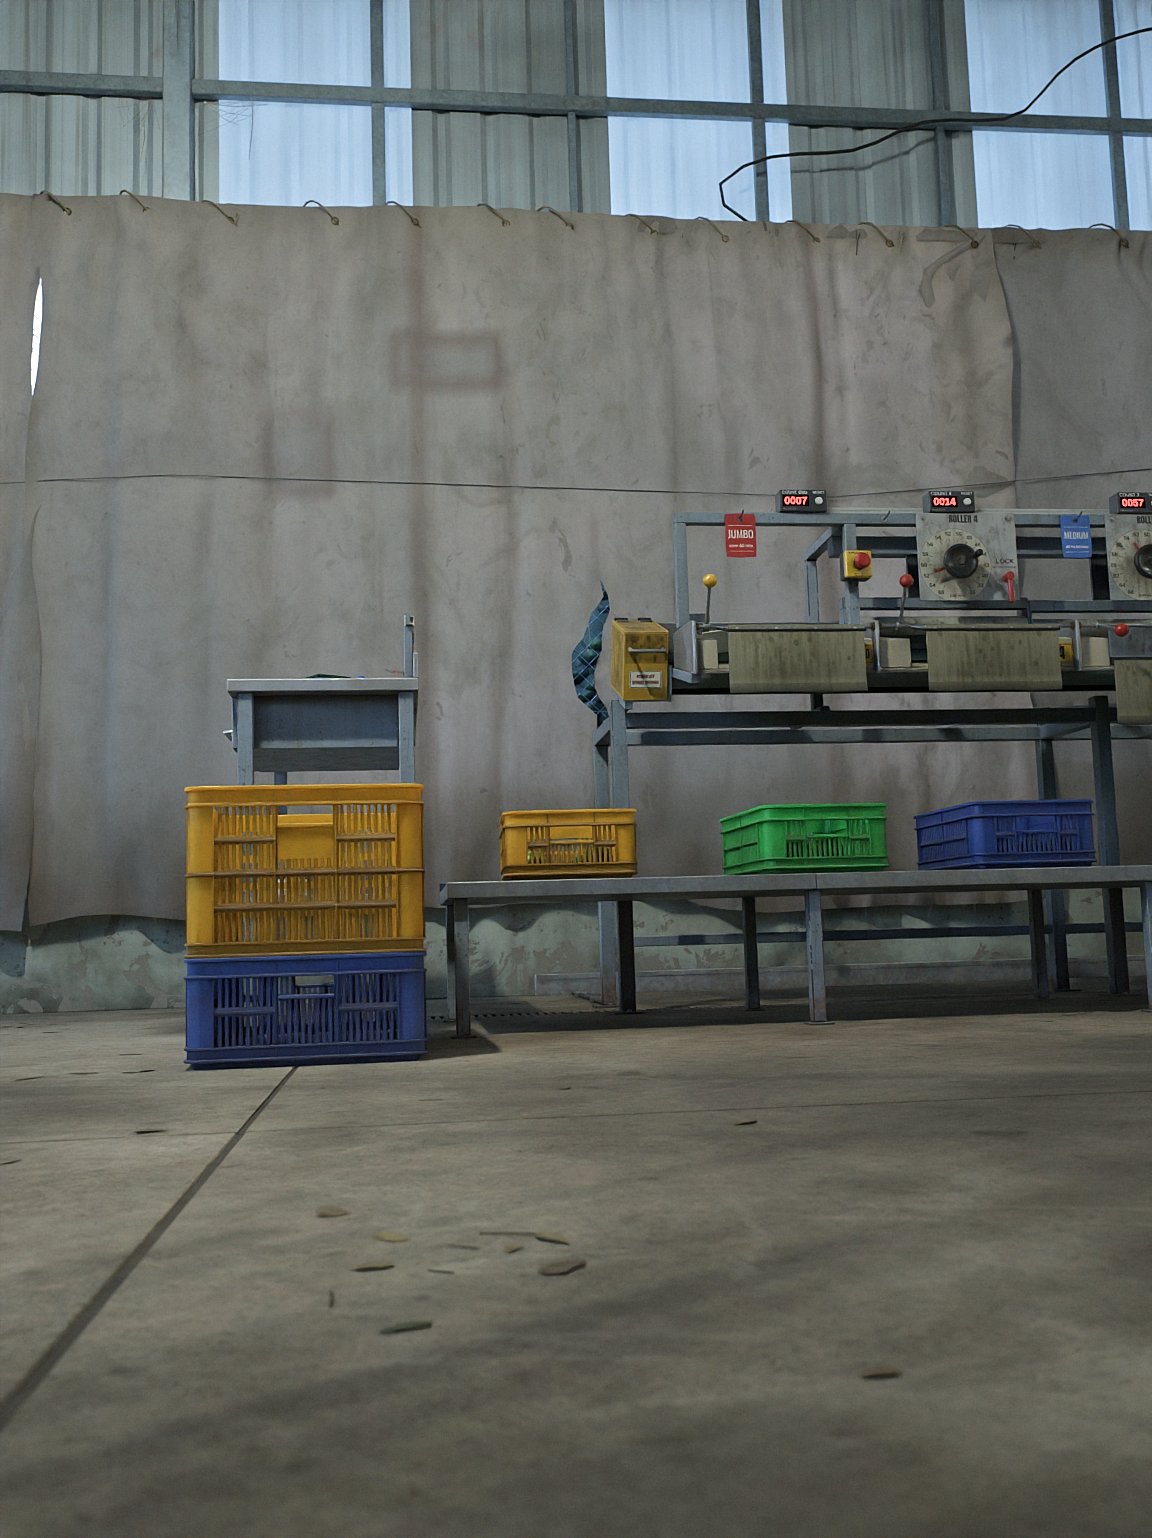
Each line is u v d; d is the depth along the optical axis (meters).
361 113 5.431
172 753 4.833
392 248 5.193
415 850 2.524
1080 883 3.297
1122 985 3.889
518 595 5.078
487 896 3.031
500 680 5.031
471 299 5.165
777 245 5.444
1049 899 4.277
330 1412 0.648
